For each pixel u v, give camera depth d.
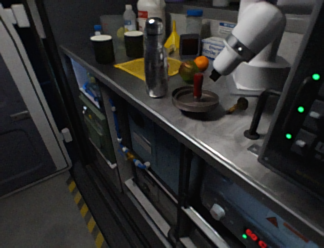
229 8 0.909
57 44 1.105
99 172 1.542
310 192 0.322
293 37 0.712
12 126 1.176
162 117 0.507
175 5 1.106
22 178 1.366
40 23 1.008
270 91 0.370
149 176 1.010
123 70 0.766
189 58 0.879
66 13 1.056
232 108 0.512
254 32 0.390
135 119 0.875
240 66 0.607
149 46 0.516
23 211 1.301
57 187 1.450
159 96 0.586
